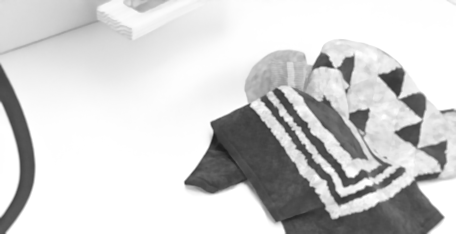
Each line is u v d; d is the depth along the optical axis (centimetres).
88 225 47.2
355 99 59.6
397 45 72.4
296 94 51.7
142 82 63.0
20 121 20.1
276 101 51.6
